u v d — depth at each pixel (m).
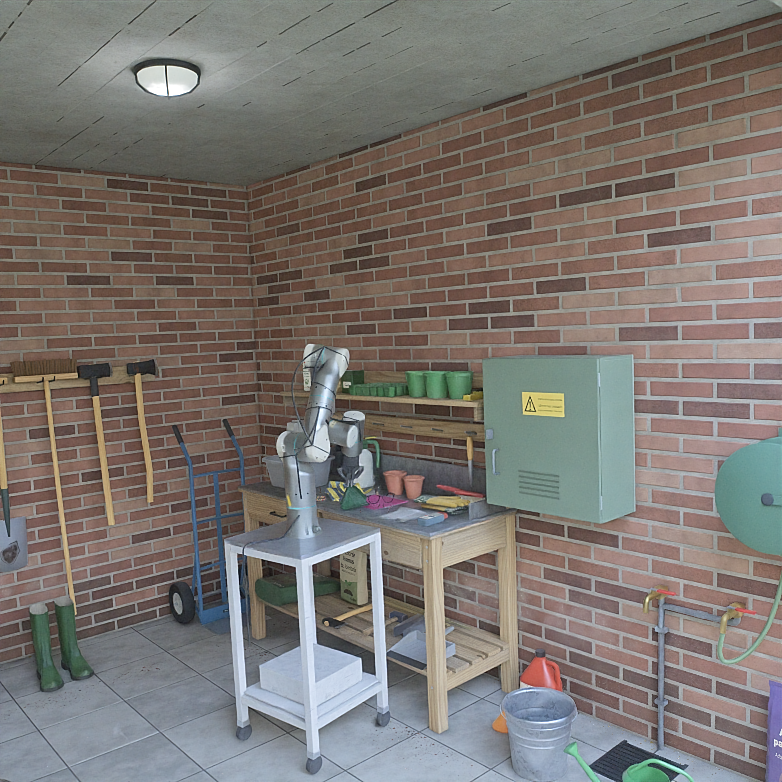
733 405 2.603
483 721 3.195
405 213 3.770
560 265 3.102
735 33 2.477
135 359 4.400
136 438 4.421
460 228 3.501
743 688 2.658
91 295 4.214
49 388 4.050
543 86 3.082
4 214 3.886
